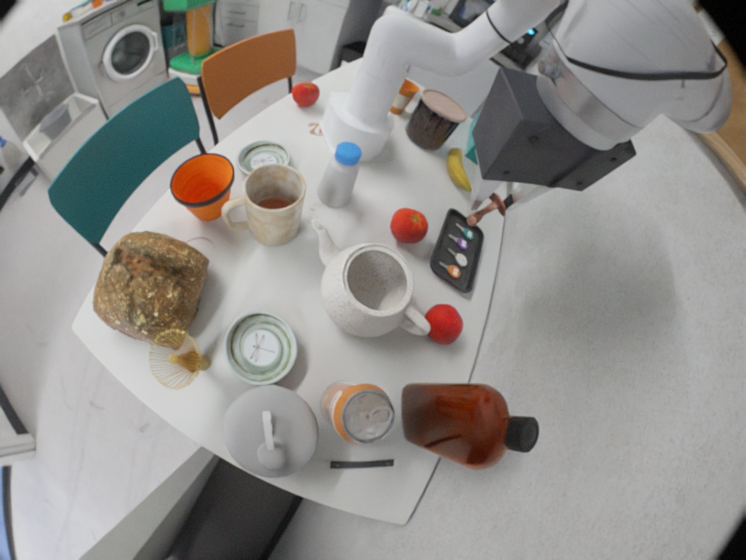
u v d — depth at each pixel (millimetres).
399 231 393
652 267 164
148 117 357
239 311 326
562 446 190
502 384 342
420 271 431
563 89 81
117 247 223
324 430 312
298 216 329
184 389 273
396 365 369
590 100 71
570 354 249
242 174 388
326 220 407
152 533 146
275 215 289
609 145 91
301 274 368
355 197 438
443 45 251
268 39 506
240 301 331
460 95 1212
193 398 273
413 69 1190
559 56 69
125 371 249
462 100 1235
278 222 305
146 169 434
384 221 441
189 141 504
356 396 231
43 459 408
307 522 605
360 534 382
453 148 550
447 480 315
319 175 431
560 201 393
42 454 416
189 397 272
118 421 692
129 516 143
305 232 390
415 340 390
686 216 117
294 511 737
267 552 661
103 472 572
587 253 285
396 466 322
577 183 161
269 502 800
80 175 268
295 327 343
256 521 750
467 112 1290
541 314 337
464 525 228
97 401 675
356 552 345
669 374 107
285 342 323
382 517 289
